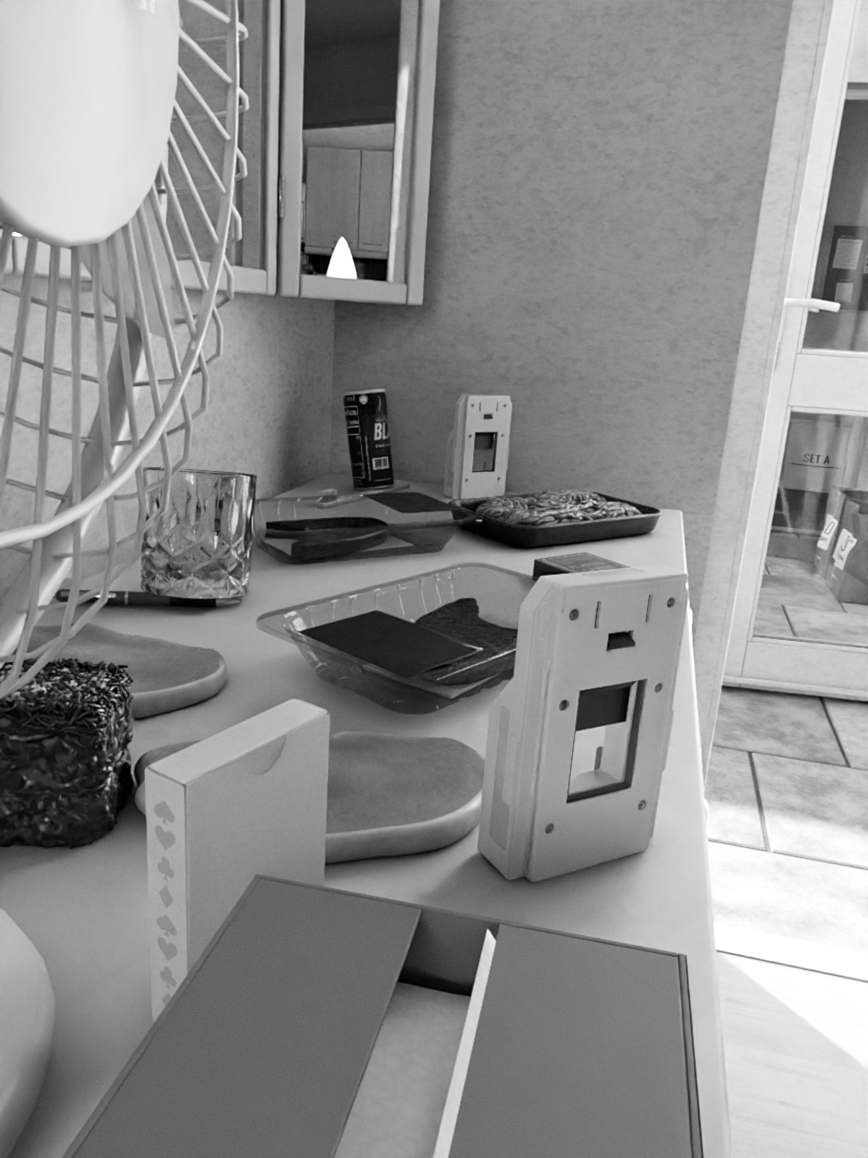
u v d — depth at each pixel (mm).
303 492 1131
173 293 850
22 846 381
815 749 2255
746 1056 1285
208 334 925
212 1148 182
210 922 281
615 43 1098
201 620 661
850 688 2539
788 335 2315
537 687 358
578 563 809
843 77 2151
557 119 1135
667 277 1151
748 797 2001
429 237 1209
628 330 1179
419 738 469
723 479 1304
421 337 1246
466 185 1181
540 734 363
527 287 1195
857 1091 1238
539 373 1220
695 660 1382
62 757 371
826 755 2227
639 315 1171
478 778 432
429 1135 211
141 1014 297
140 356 281
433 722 522
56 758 370
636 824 399
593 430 1222
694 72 1086
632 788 392
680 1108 199
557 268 1180
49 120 135
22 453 674
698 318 1155
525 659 352
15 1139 238
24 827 381
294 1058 205
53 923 336
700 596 1245
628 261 1157
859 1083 1251
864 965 1480
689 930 356
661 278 1153
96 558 784
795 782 2082
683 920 362
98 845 385
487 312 1216
